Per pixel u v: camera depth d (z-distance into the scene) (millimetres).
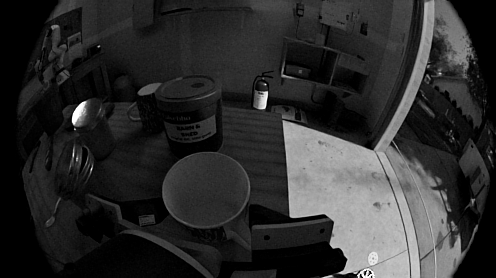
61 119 284
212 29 1364
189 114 202
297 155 1345
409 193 1028
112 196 162
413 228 722
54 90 196
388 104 1185
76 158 99
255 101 1628
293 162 1282
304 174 1196
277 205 224
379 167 1301
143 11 1026
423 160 1453
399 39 876
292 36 1360
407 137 1879
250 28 1346
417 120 2736
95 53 1033
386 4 780
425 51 613
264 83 1496
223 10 1171
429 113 4093
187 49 1519
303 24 1252
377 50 1231
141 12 1029
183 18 1256
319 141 1516
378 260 612
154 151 275
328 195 1057
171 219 186
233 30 1370
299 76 1413
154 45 1454
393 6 747
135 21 1093
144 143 287
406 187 1091
